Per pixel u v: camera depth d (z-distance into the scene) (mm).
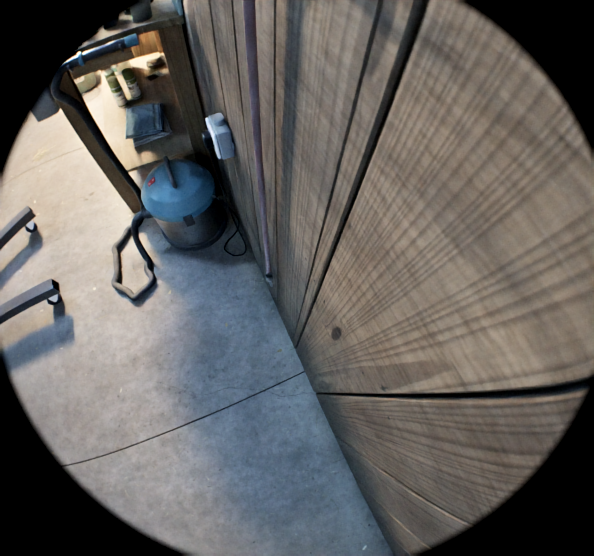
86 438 960
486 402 179
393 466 444
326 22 185
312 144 291
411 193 179
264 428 1050
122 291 1219
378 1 135
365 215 244
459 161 136
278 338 1208
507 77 95
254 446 1018
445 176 148
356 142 216
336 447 1037
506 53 90
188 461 973
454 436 232
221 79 592
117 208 1441
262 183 484
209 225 1229
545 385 128
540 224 108
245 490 946
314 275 470
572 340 107
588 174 81
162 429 1013
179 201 1039
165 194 1026
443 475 275
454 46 110
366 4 144
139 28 727
